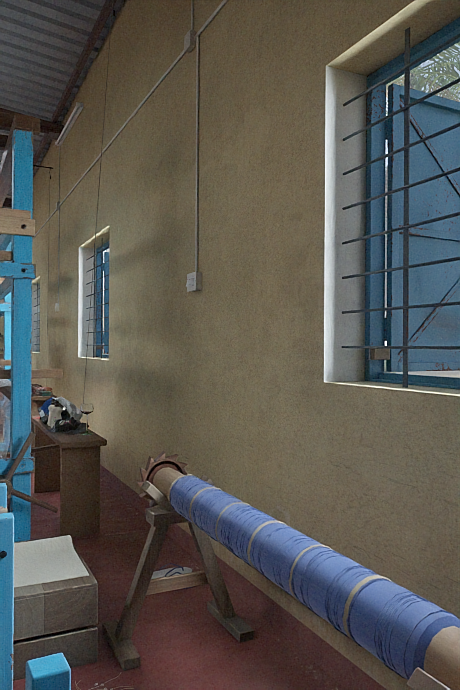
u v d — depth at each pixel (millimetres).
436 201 2161
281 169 2243
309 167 2069
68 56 5140
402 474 1638
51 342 7178
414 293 2112
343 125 2015
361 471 1800
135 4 4017
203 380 2914
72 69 5364
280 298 2244
